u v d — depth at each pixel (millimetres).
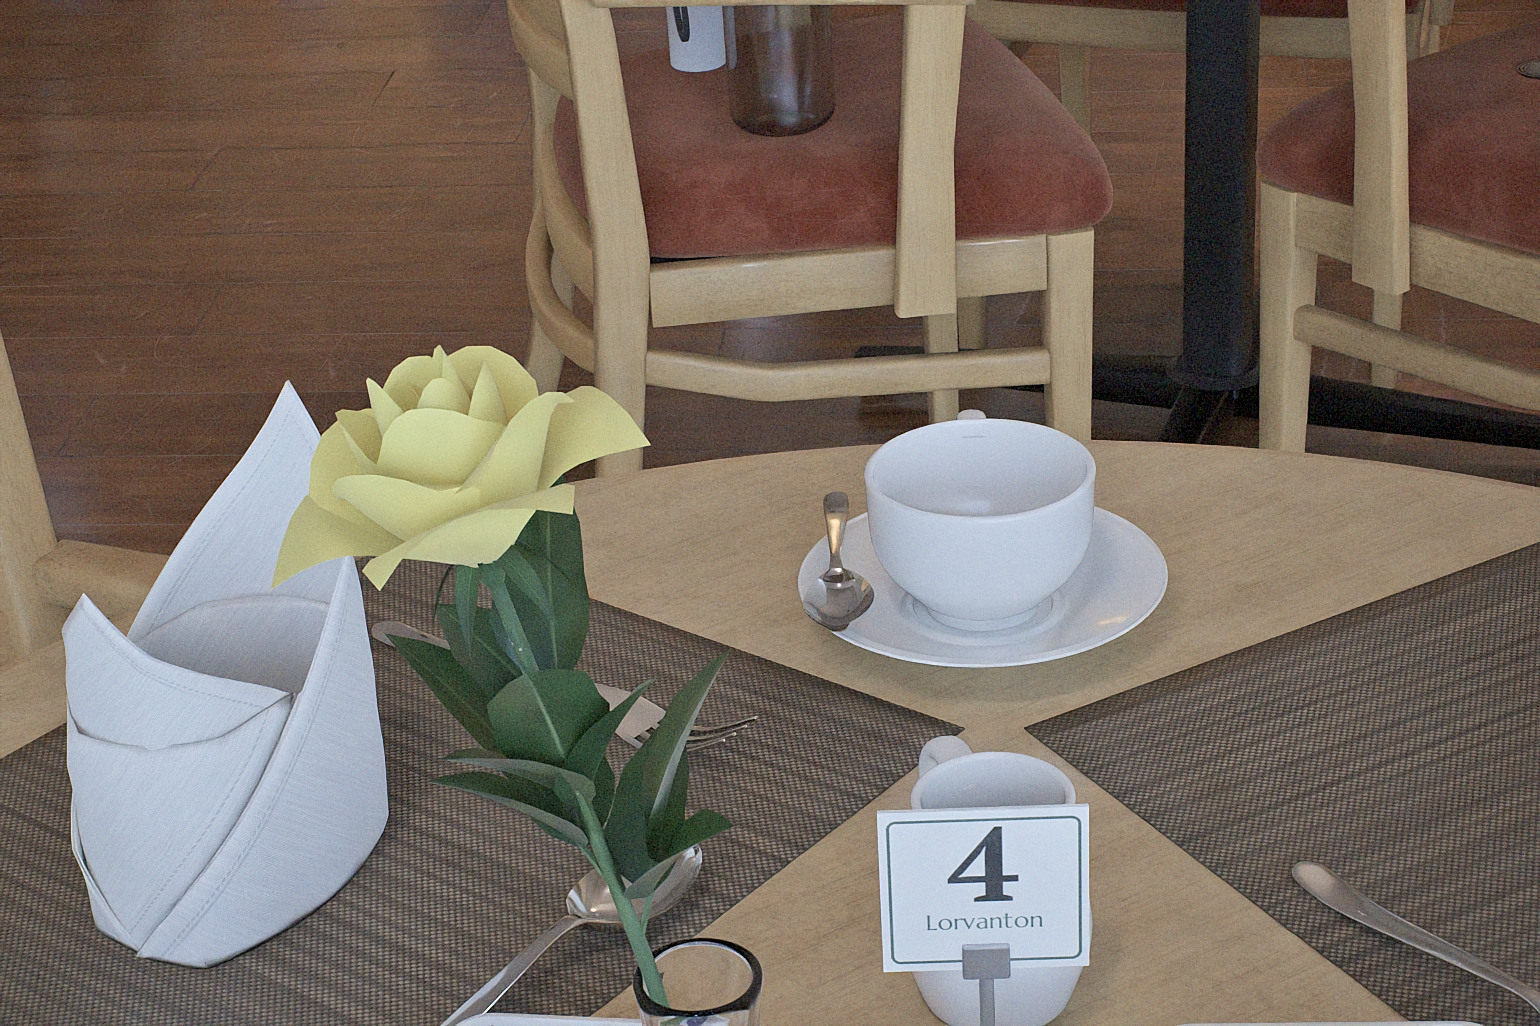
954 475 1201
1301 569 1209
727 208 2361
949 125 2298
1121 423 3008
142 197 3767
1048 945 843
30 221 3710
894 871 832
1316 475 1285
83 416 3162
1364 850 1021
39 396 3216
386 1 4490
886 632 1151
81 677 963
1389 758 1074
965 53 2597
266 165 3851
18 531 1395
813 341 3238
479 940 1001
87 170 3871
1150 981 962
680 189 2367
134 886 990
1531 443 2843
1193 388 2917
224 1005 975
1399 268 2348
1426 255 2355
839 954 985
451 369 656
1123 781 1070
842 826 1055
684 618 1200
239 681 971
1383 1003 945
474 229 3601
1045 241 2386
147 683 952
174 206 3731
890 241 2377
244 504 1041
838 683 1146
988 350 2443
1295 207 2446
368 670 1029
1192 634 1166
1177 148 3725
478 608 714
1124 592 1165
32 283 3519
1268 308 2508
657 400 3119
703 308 2376
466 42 4283
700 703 694
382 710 1144
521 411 643
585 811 697
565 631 699
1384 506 1256
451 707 697
